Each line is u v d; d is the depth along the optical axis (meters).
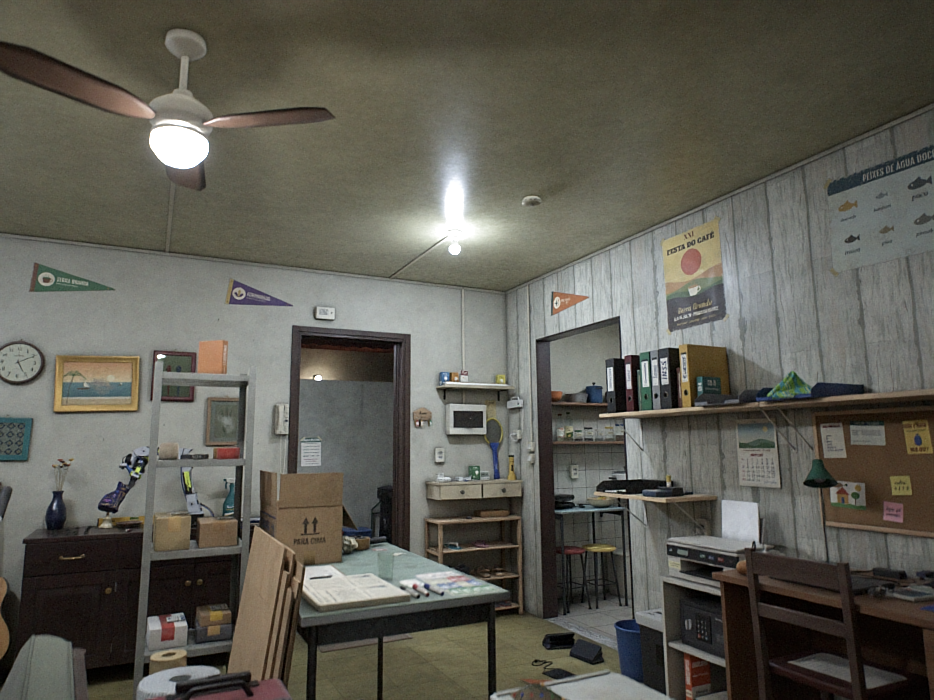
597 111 2.509
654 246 3.824
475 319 5.259
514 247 4.222
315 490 2.666
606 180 3.164
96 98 1.826
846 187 2.765
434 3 1.890
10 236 3.873
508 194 3.331
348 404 6.947
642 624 3.285
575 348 5.676
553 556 4.734
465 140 2.739
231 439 4.272
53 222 3.690
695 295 3.506
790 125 2.631
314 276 4.699
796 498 2.890
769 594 2.642
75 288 3.994
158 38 2.042
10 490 2.099
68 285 3.979
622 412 3.551
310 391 6.782
